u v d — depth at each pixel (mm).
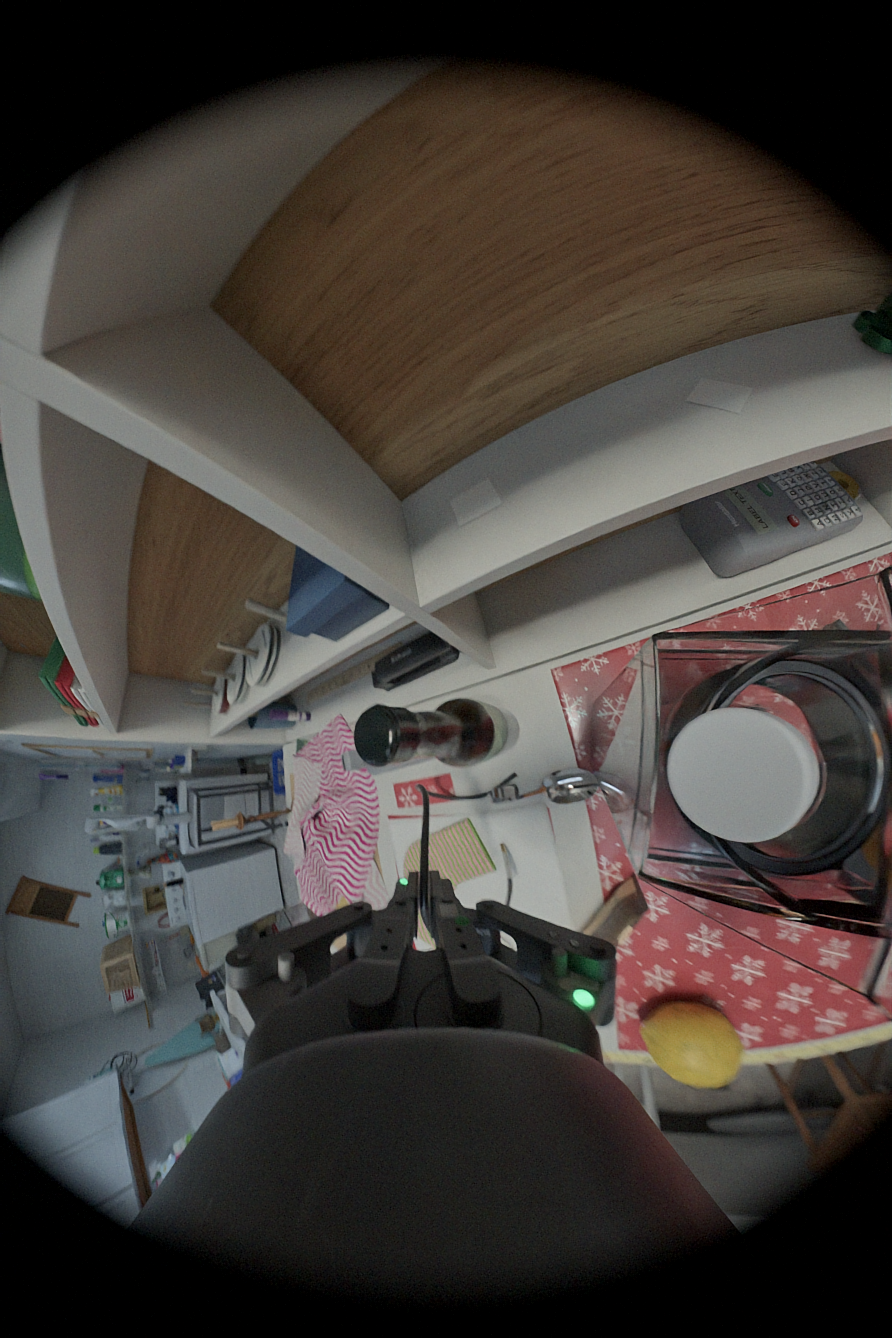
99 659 131
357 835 367
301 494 80
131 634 227
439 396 111
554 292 58
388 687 383
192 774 2185
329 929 65
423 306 65
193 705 357
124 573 140
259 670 242
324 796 441
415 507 172
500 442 140
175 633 258
